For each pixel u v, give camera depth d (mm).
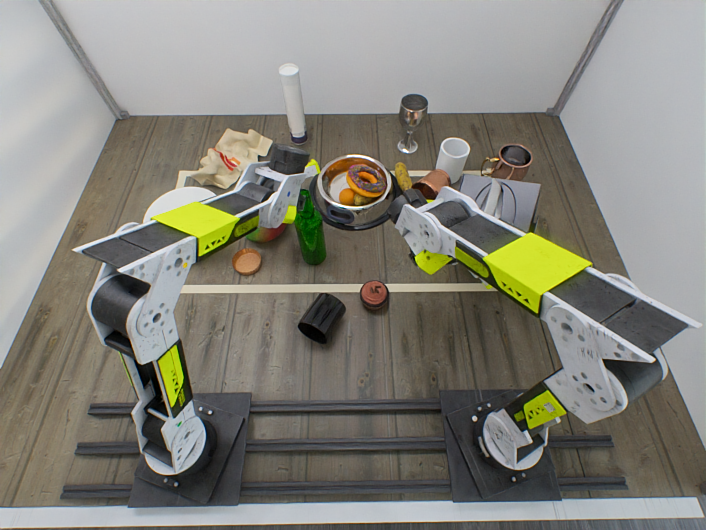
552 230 952
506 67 1054
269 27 954
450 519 647
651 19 812
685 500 661
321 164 1068
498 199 723
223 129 1142
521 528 1278
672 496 661
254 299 854
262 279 880
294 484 652
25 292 834
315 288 868
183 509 653
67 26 941
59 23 920
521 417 485
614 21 926
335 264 901
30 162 851
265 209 545
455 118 1169
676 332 292
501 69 1059
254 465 685
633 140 868
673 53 758
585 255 915
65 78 959
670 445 703
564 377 377
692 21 716
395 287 870
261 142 1098
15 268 810
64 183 952
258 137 1095
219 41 982
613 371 324
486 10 926
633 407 737
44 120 891
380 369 774
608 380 322
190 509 653
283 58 1023
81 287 869
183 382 502
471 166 1065
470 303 850
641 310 314
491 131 1139
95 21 936
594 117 1005
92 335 810
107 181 1035
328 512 651
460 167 974
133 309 375
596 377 329
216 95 1118
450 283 875
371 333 813
